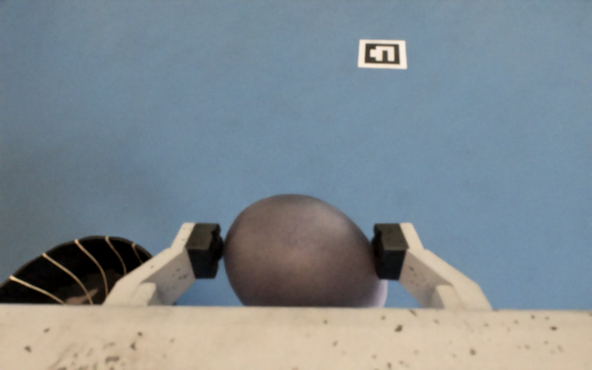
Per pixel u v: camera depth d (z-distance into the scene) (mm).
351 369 67
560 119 256
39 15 426
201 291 198
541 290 184
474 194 223
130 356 70
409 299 186
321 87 300
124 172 258
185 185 246
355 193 230
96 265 192
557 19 334
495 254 198
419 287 109
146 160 264
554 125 253
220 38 361
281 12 384
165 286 108
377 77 302
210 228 122
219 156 260
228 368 68
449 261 197
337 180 238
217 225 125
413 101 280
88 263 190
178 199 239
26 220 238
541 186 223
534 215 211
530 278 188
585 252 194
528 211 213
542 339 71
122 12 414
